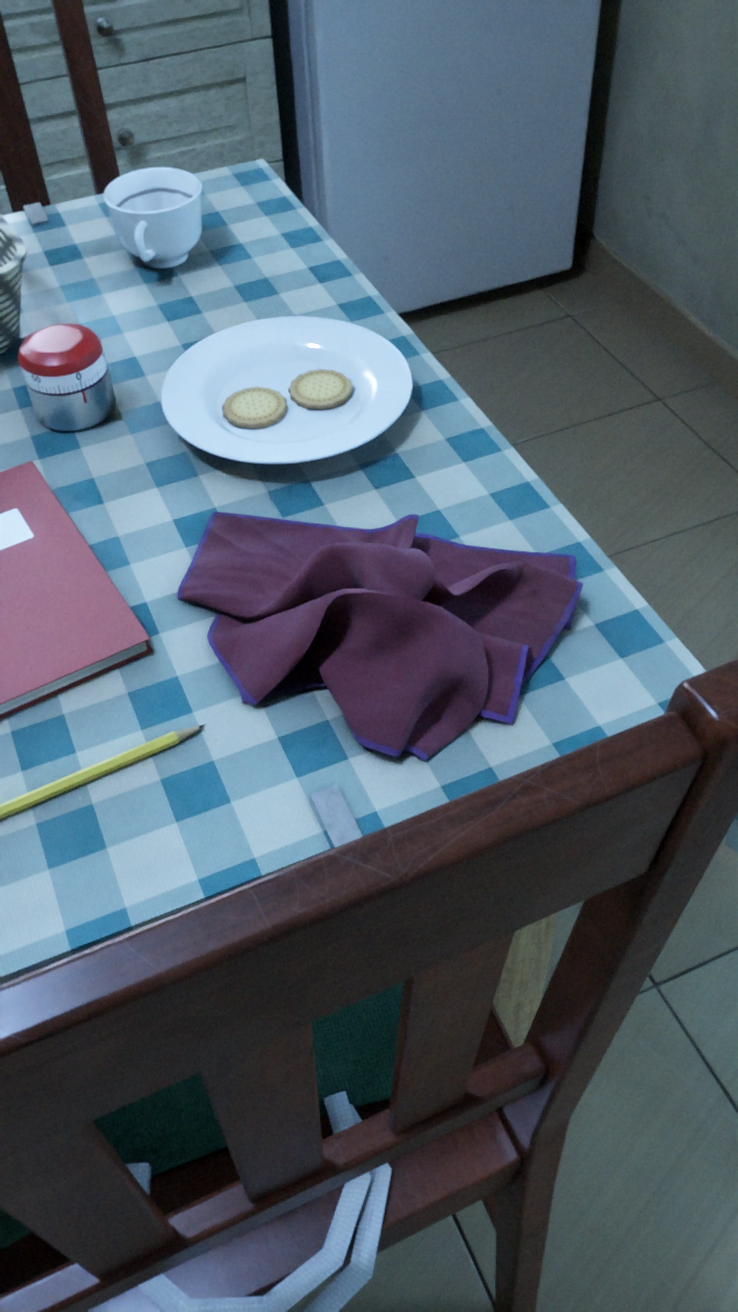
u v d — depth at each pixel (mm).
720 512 1881
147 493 786
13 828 598
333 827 590
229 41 1839
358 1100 779
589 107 2247
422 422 832
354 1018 811
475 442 813
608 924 479
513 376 2170
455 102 1990
